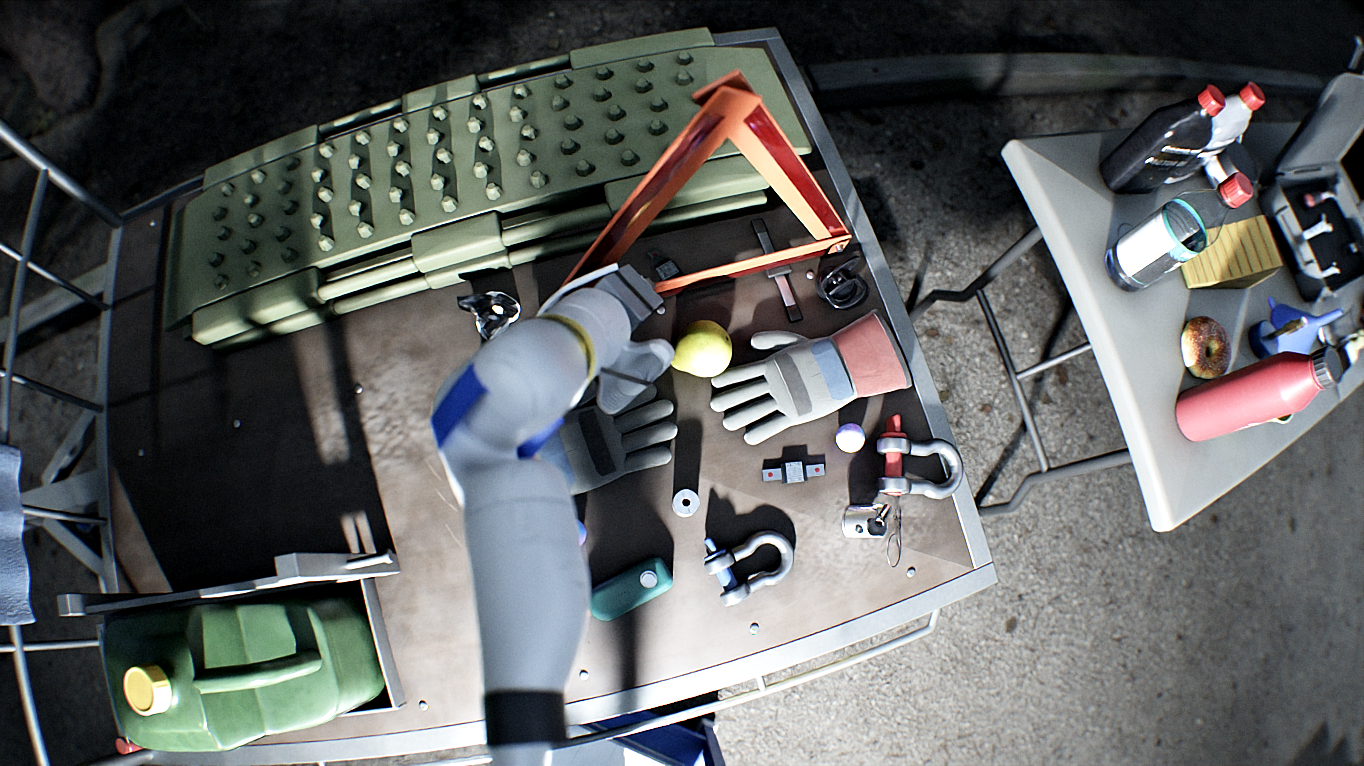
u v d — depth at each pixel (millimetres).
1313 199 784
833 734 1195
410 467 711
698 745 983
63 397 590
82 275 1243
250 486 680
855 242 851
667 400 747
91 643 515
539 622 295
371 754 594
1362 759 1137
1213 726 1210
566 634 302
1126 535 1375
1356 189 1323
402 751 601
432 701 627
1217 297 740
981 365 1485
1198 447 662
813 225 736
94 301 692
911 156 1663
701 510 726
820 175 881
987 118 1746
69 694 974
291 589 591
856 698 1224
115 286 741
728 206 815
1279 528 1410
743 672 670
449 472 362
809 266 833
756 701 1210
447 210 724
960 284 1550
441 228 720
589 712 642
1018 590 1318
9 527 422
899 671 1247
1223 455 662
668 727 1002
